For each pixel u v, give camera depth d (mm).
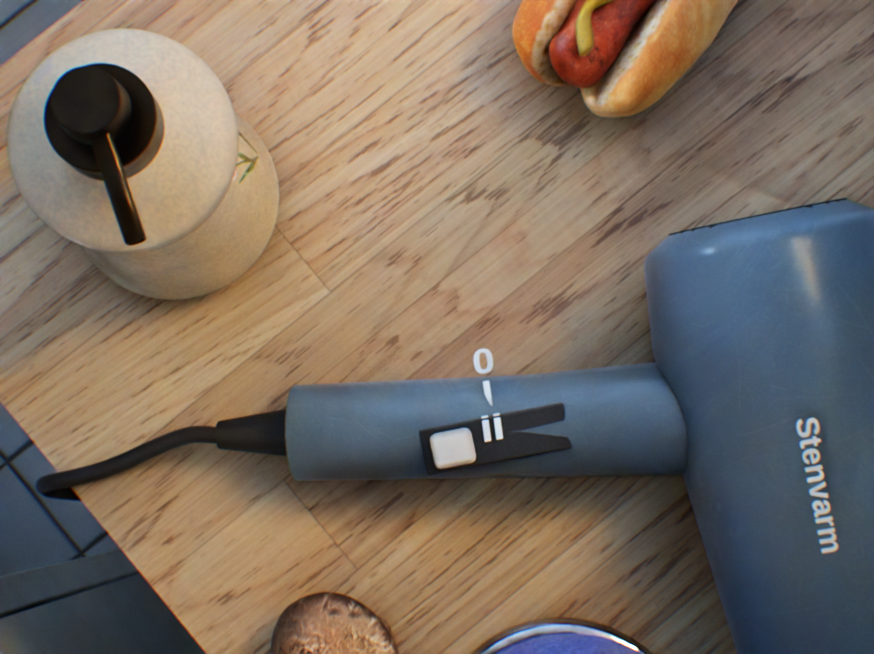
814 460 555
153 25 649
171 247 570
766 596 570
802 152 647
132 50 517
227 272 615
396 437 596
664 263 578
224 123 520
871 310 560
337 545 632
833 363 555
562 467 595
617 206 644
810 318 554
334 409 601
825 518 557
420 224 643
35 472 1488
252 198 597
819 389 554
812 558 560
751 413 560
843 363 555
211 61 648
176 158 510
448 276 641
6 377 636
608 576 632
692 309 568
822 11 652
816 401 555
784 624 568
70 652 778
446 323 640
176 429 635
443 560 632
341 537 633
